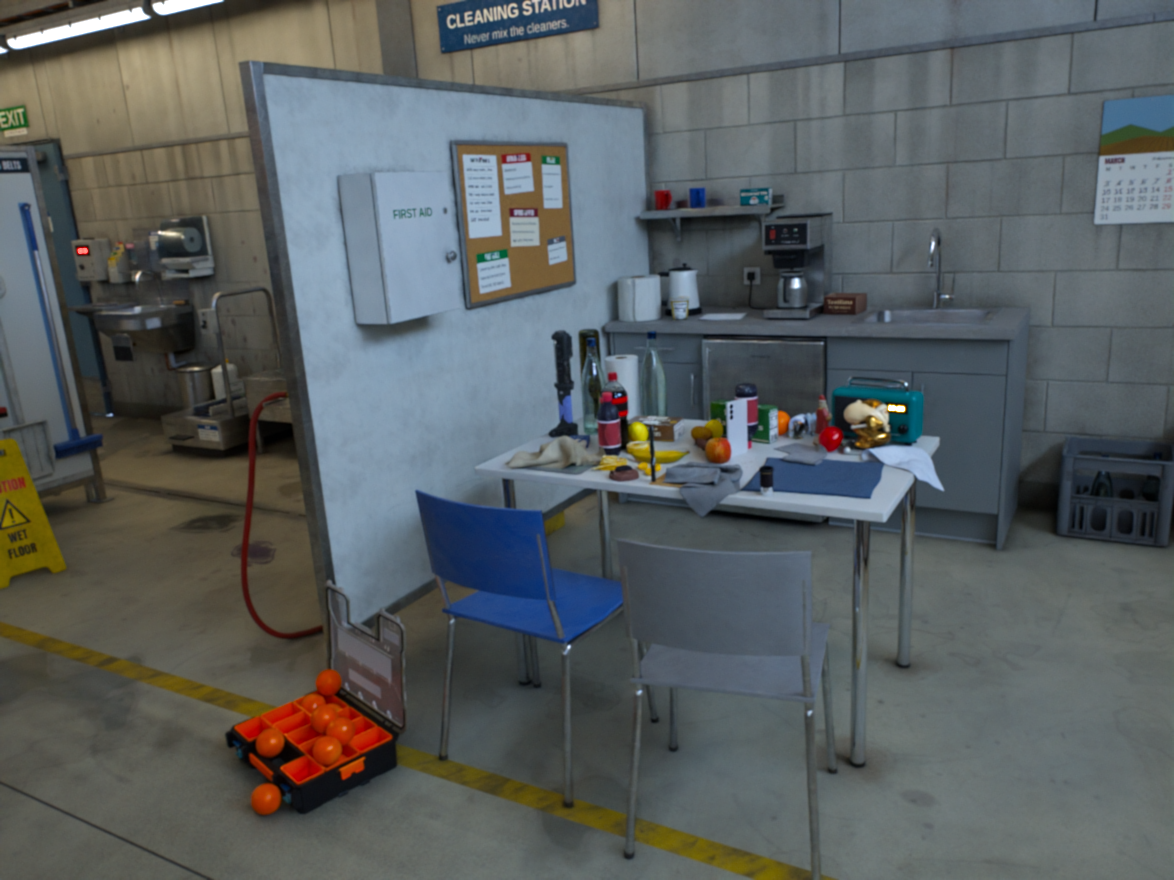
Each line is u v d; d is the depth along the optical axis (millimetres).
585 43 4741
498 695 2949
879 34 4055
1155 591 3360
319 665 3219
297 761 2511
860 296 4169
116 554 4425
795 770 2479
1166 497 3663
